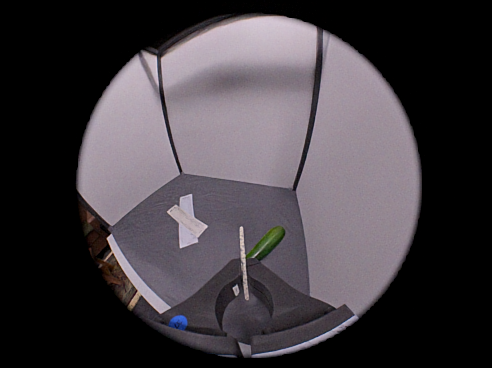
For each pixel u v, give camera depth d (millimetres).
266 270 59
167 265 187
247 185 548
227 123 408
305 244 260
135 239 220
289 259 227
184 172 675
